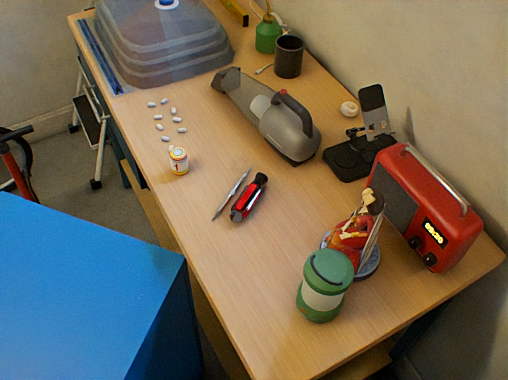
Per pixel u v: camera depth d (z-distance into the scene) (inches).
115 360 35.15
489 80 35.12
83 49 55.22
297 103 40.99
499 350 44.84
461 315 48.87
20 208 43.83
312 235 39.43
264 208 41.02
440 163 43.90
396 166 36.63
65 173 88.50
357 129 47.87
